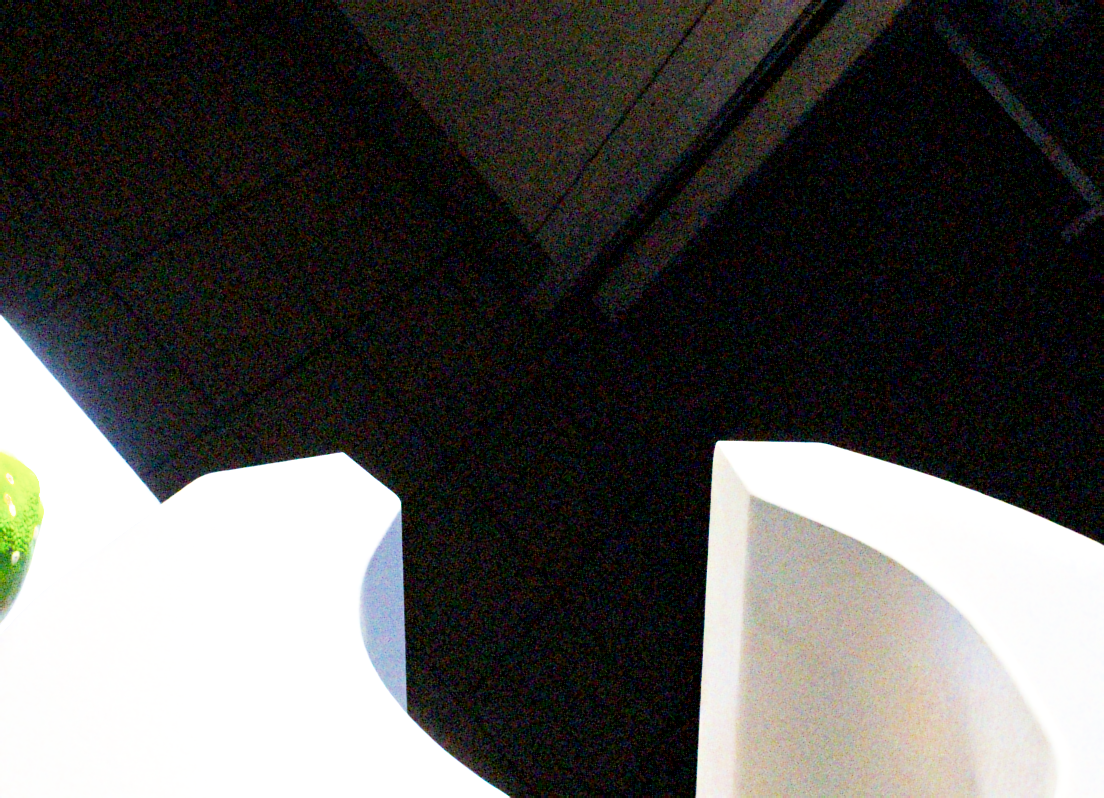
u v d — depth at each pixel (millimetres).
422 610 1416
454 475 1528
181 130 1564
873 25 1376
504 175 1647
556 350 1720
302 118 1680
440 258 1689
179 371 1401
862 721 95
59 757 64
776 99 1479
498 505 1542
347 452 1464
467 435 1568
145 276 1437
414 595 1420
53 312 1357
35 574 306
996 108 2753
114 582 87
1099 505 2222
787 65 1456
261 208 1571
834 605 97
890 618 90
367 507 102
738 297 1983
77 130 1485
